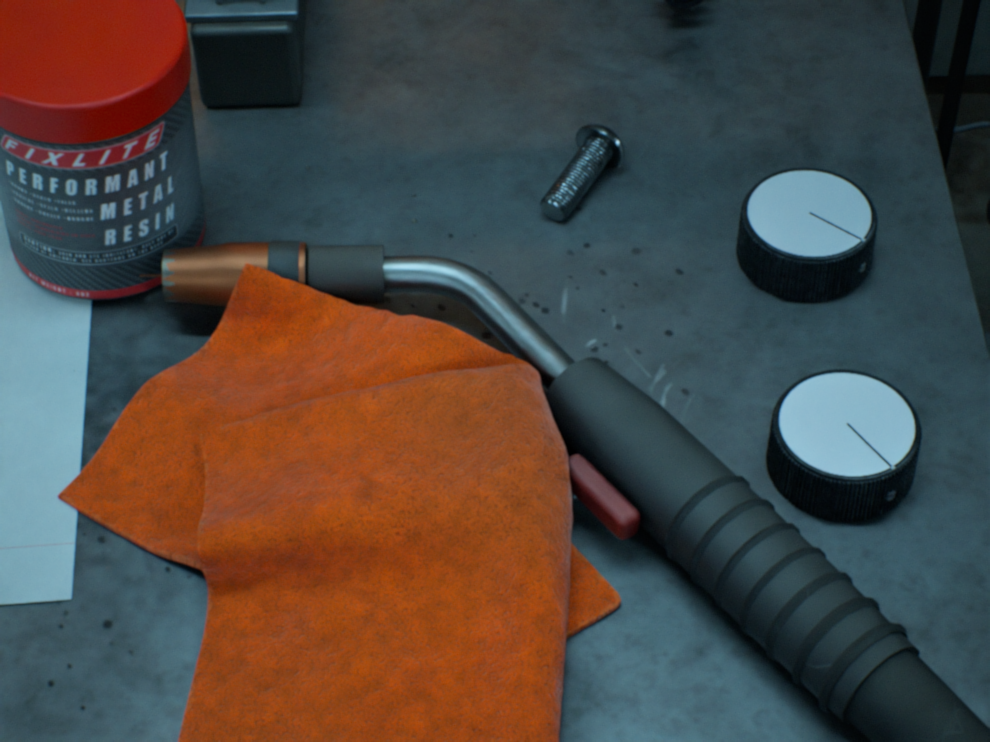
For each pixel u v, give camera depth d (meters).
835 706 0.625
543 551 0.656
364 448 0.678
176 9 0.723
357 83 0.840
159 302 0.762
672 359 0.739
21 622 0.669
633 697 0.647
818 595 0.632
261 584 0.665
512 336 0.721
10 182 0.728
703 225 0.784
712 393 0.729
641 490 0.669
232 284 0.733
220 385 0.720
